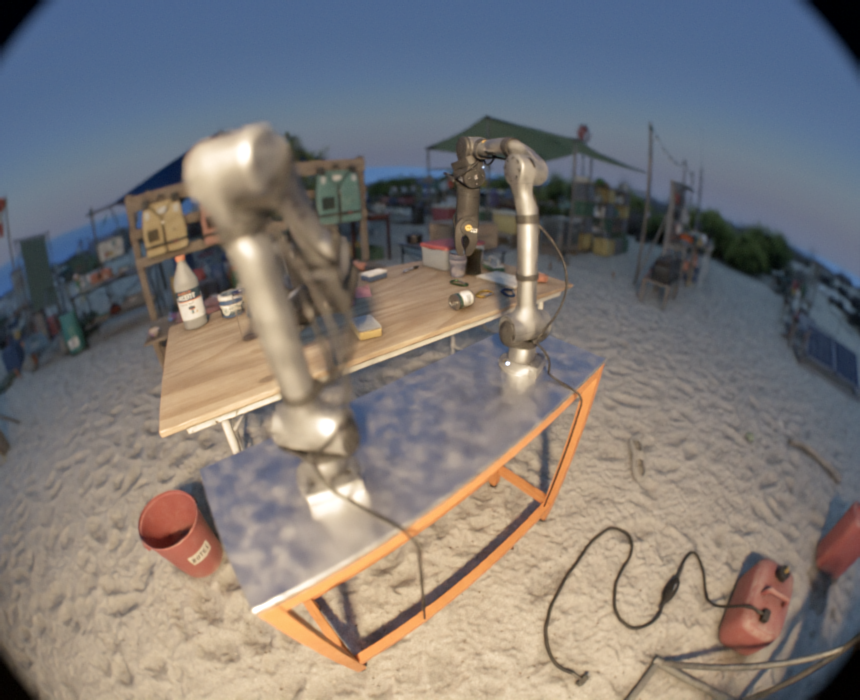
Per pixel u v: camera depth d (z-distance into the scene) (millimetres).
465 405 652
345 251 444
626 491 1233
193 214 2024
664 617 677
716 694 275
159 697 346
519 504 1251
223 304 1081
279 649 688
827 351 1743
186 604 743
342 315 1084
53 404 1648
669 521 1041
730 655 398
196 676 498
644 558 923
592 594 847
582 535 1078
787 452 1142
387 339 920
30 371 2132
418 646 750
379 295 1251
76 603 488
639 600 773
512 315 703
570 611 807
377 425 603
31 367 2053
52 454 1176
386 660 702
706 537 910
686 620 628
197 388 707
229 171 202
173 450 1454
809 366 1962
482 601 889
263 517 411
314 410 401
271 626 760
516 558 1030
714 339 2557
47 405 1619
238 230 245
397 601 898
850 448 861
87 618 463
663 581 808
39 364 2301
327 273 267
